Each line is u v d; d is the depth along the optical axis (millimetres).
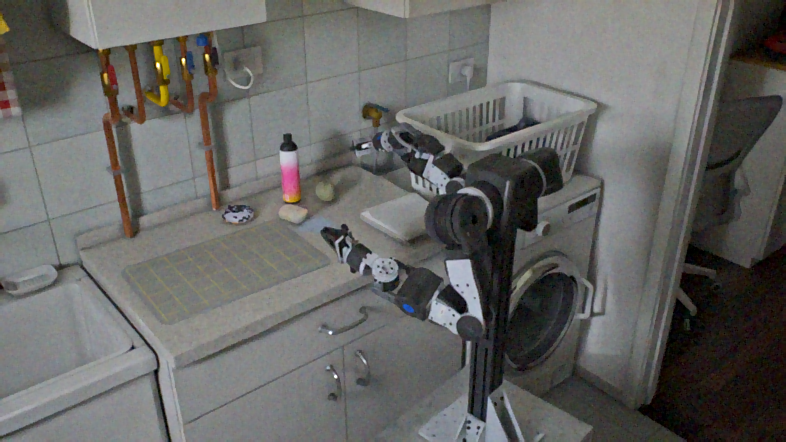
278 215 2033
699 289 3310
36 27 1620
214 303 1637
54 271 1802
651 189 2271
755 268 3472
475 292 1420
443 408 1942
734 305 3193
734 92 3253
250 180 2151
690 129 2092
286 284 1713
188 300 1649
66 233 1840
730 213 3002
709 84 2048
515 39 2518
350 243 1550
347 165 2351
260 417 1739
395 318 1938
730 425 2531
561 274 2352
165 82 1732
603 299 2566
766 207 3300
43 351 1806
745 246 3439
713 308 3173
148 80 1835
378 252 1846
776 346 2930
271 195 2150
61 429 1486
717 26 1955
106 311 1684
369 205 2088
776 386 2713
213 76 1815
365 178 2258
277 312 1616
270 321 1612
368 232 1942
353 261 1553
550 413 1923
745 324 3066
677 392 2686
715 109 2131
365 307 1842
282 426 1802
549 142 2356
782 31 3111
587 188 2320
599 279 2553
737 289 3308
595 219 2484
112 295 1723
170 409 1620
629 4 2135
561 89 2428
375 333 1906
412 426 1882
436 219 1404
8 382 1773
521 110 2484
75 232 1855
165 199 1989
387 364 1988
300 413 1828
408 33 2345
